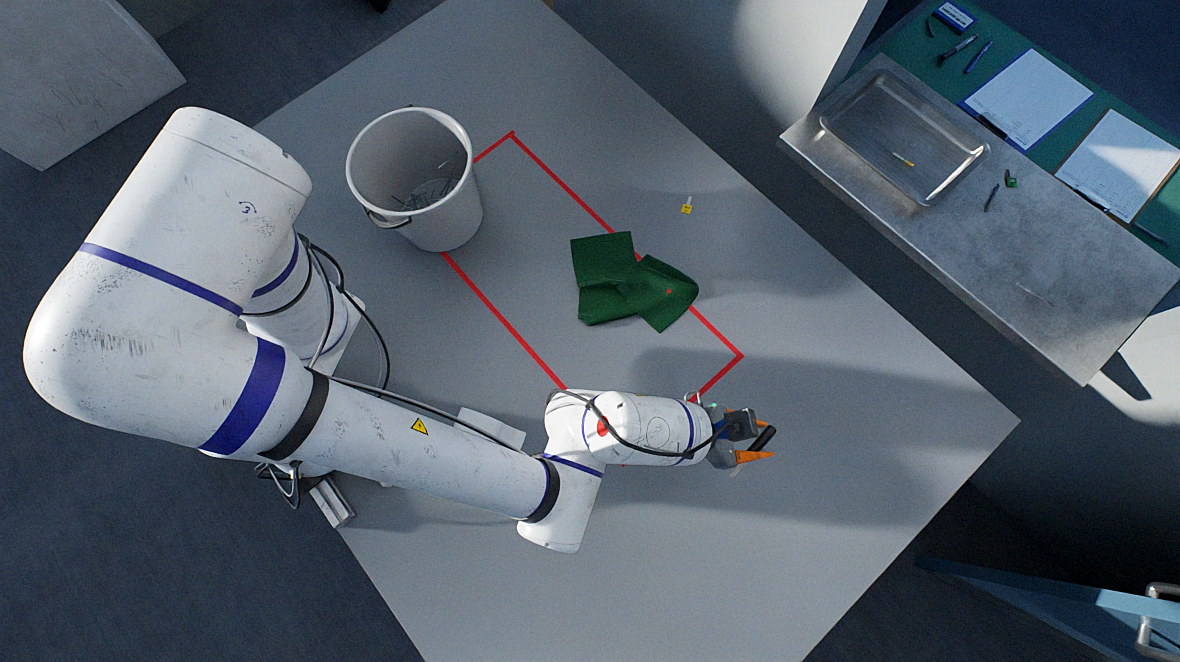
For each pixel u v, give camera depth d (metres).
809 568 1.109
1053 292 1.232
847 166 1.352
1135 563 1.597
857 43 1.274
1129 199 1.394
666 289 1.297
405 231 1.237
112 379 0.400
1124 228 1.371
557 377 1.251
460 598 1.113
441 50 1.565
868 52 2.389
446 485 0.635
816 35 1.257
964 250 1.271
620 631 1.085
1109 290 1.229
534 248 1.357
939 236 1.285
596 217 1.378
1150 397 1.201
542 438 1.209
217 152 0.438
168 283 0.416
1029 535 1.935
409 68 1.548
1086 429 1.405
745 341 1.264
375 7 2.790
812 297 1.293
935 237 1.284
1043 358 1.196
